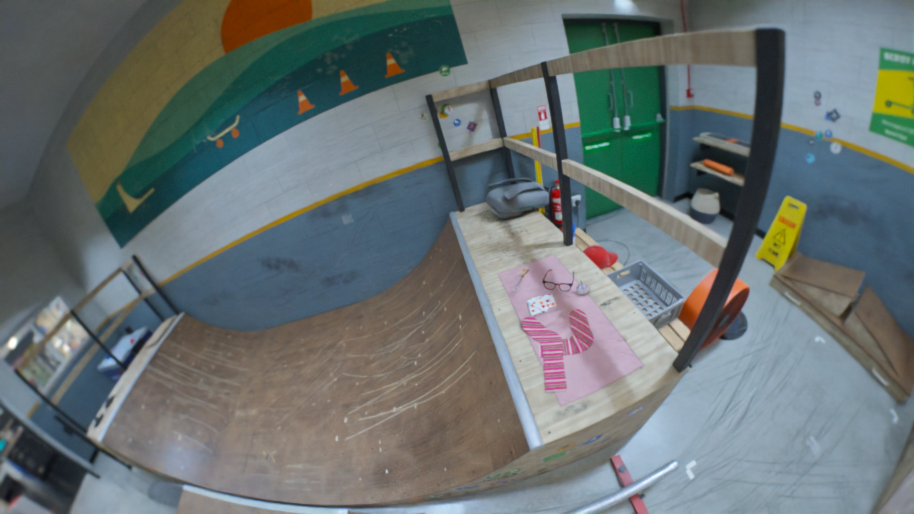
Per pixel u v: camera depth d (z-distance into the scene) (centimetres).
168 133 129.7
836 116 56.5
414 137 181.9
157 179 143.6
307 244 208.8
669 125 217.8
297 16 119.0
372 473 105.8
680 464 75.5
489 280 132.6
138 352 166.5
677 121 204.5
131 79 93.1
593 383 73.0
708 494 57.0
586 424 62.9
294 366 190.5
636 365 72.0
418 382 137.4
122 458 78.7
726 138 165.0
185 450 112.4
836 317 64.4
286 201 186.4
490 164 201.9
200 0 87.0
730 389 90.1
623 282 129.8
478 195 213.9
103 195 126.0
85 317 152.5
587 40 176.6
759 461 53.2
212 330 226.8
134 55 84.4
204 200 167.1
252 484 101.1
